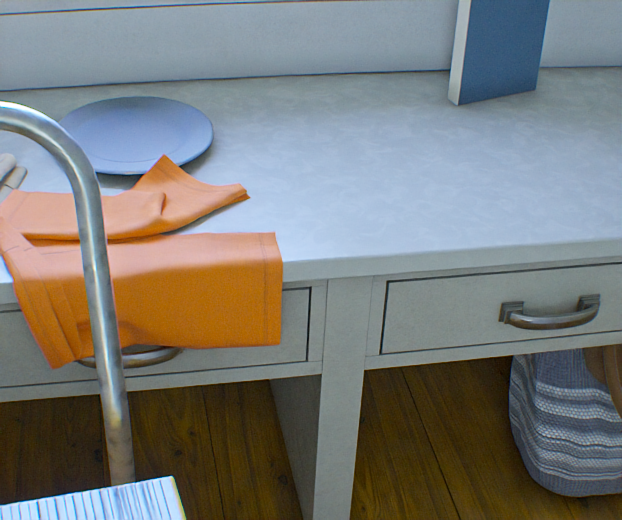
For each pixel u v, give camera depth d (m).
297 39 1.567
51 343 1.157
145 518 0.740
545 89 1.610
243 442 1.703
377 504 1.606
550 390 1.535
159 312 1.186
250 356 1.289
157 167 1.308
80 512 0.740
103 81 1.543
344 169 1.370
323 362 1.318
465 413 1.785
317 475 1.437
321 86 1.574
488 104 1.554
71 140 0.776
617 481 1.587
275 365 1.306
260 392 1.805
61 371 1.245
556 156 1.431
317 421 1.388
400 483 1.644
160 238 1.213
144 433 1.707
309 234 1.239
